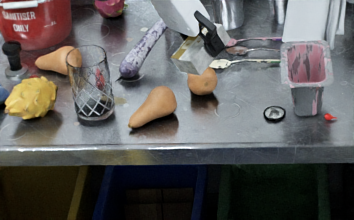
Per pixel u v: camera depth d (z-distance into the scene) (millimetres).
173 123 2110
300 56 2145
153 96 2094
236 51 2309
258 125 2076
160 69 2282
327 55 2086
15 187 2763
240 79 2219
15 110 2124
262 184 2649
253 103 2141
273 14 2391
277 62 2248
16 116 2184
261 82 2202
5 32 2391
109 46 2383
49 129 2134
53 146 2077
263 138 2039
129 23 2461
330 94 2142
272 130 2058
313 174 2592
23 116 2138
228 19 2372
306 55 2143
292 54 2137
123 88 2233
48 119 2164
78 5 2558
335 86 2164
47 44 2395
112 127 2118
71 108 2189
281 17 2380
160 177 2684
